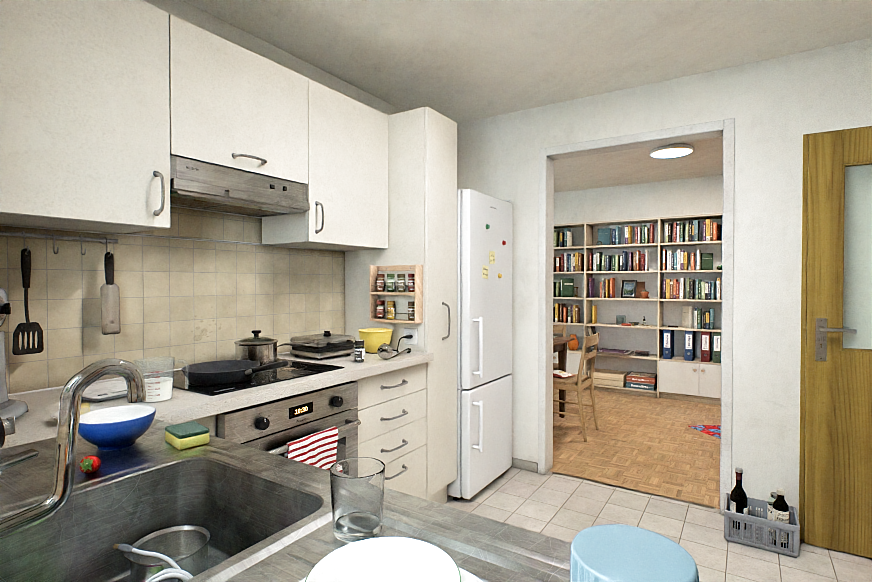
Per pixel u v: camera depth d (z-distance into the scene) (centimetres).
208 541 95.4
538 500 278.2
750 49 238.2
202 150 169.9
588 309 575.2
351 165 233.7
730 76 257.3
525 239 322.1
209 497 96.1
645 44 233.2
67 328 163.5
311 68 255.0
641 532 18.0
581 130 300.9
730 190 256.9
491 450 292.8
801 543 232.4
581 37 226.6
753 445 253.6
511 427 317.5
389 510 74.5
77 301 165.9
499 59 249.0
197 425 108.9
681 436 394.0
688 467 327.9
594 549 16.9
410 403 234.0
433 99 303.4
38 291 156.7
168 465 93.9
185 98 164.6
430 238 247.6
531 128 318.9
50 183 132.9
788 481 245.6
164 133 158.8
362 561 52.2
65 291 162.9
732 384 258.5
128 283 179.5
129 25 149.5
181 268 196.3
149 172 154.9
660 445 372.2
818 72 237.2
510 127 327.1
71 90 136.9
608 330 580.0
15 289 151.8
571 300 604.1
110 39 145.1
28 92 128.7
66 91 135.9
